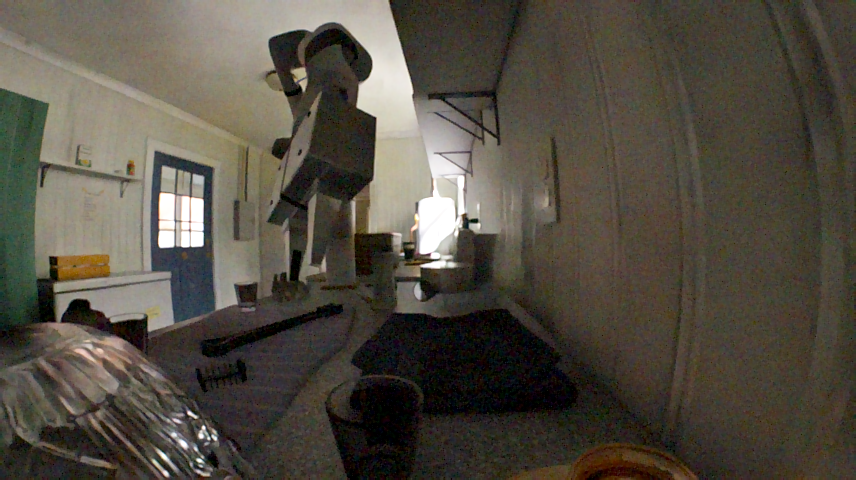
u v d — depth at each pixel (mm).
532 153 432
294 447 154
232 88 2237
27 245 912
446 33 467
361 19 1610
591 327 249
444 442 163
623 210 196
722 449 84
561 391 191
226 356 291
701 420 103
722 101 93
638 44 147
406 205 3731
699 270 119
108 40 1218
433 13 414
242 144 3559
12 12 616
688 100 115
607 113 204
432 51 523
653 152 154
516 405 193
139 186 2062
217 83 2108
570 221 302
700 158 114
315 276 1103
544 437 157
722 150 98
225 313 490
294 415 191
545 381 209
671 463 59
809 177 56
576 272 288
